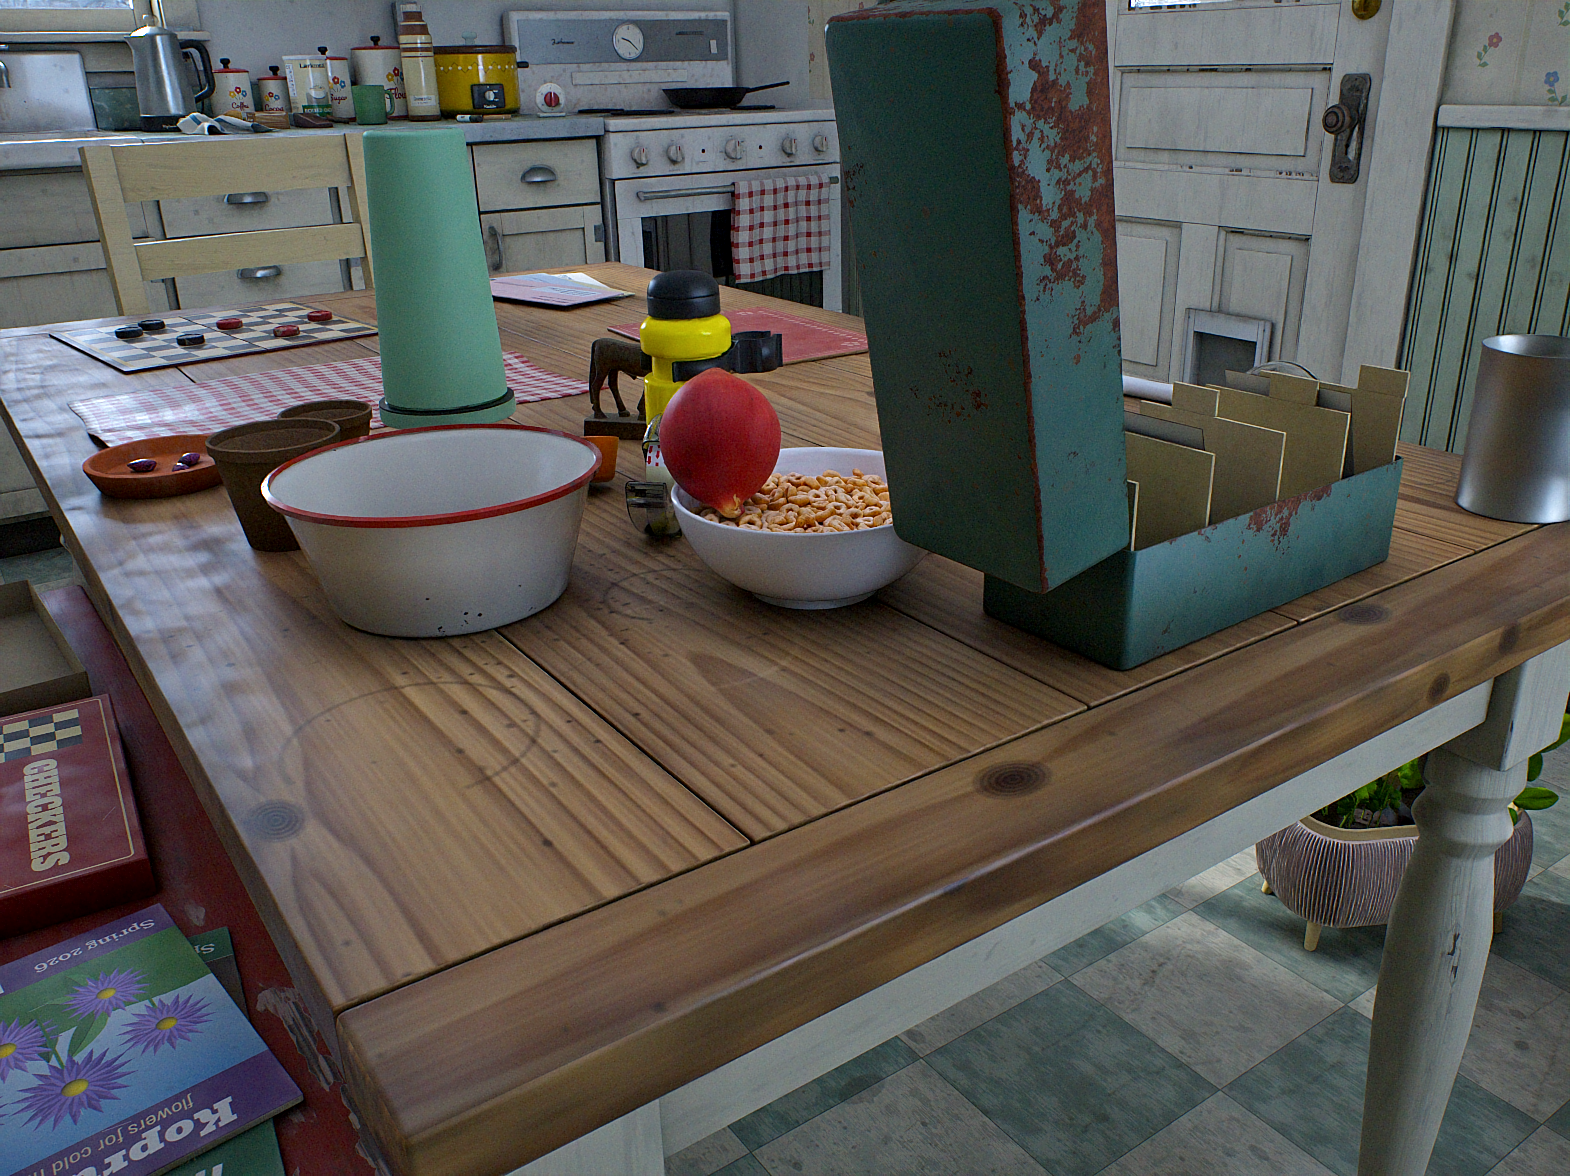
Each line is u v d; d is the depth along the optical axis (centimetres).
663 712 62.8
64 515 92.8
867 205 58.2
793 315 156.6
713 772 57.4
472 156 328.3
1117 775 56.4
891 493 66.0
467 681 66.4
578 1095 41.5
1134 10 295.0
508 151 332.3
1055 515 58.3
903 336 60.0
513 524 68.8
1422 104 244.0
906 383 61.3
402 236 80.6
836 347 138.8
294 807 55.4
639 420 107.8
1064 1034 148.3
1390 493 76.8
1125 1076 142.1
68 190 281.3
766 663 67.6
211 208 296.8
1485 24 233.2
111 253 181.0
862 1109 138.4
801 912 47.8
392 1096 39.7
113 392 128.3
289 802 55.7
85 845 101.1
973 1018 151.1
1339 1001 152.5
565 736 60.7
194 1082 80.4
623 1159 52.0
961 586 76.9
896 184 56.1
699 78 413.0
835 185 386.2
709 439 72.0
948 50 50.5
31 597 153.5
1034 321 53.8
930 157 53.7
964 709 62.4
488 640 71.1
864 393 121.6
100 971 90.5
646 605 75.2
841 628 71.6
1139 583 64.1
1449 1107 137.0
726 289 178.6
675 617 73.5
